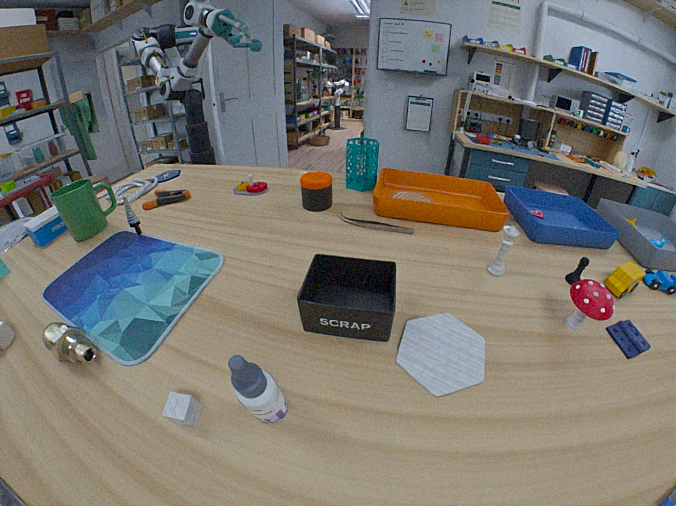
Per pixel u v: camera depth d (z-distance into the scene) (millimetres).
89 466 76
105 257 268
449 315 240
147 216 379
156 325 197
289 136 3897
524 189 470
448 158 2234
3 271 183
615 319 220
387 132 2273
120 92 2652
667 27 1053
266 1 1566
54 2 1105
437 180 494
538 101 1838
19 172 797
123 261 267
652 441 96
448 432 145
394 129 2246
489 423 147
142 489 81
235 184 507
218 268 281
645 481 73
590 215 415
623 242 360
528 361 192
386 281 262
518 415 149
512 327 228
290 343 209
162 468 98
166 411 121
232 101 1601
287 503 99
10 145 1254
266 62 1856
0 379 83
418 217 396
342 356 203
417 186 508
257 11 1521
